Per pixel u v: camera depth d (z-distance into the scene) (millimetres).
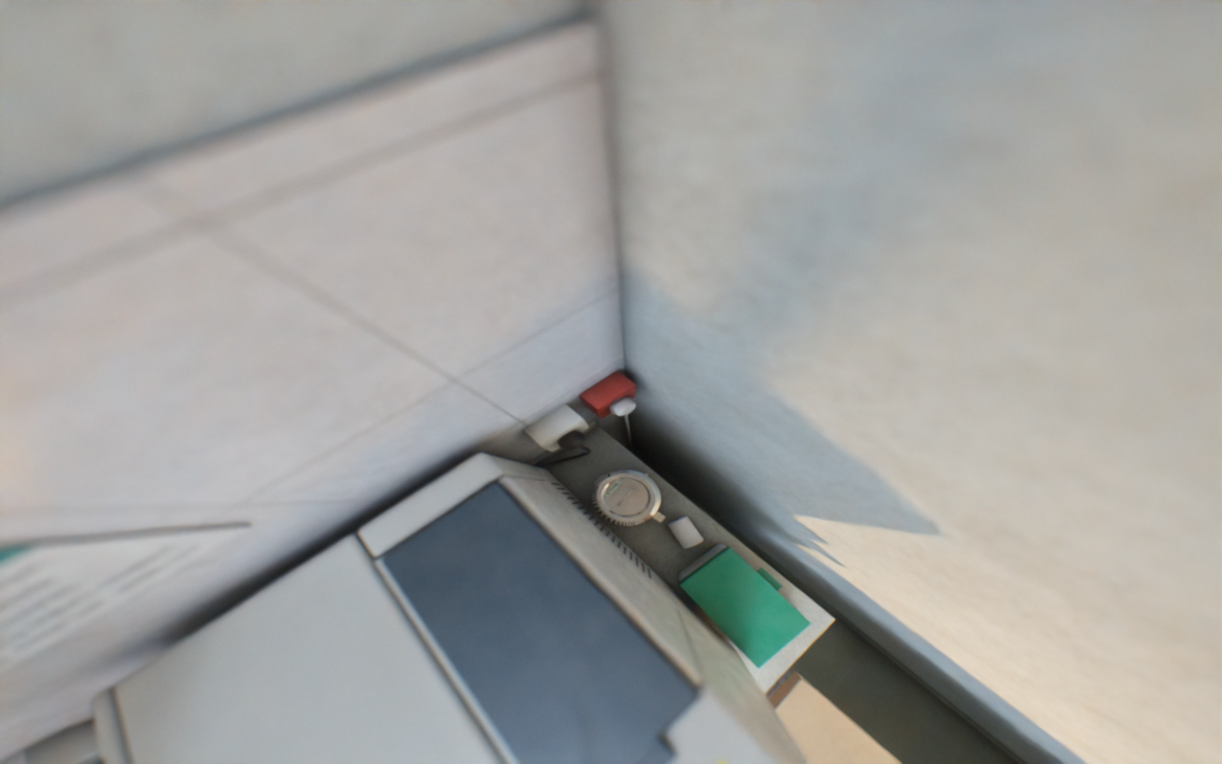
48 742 391
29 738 367
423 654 321
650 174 207
